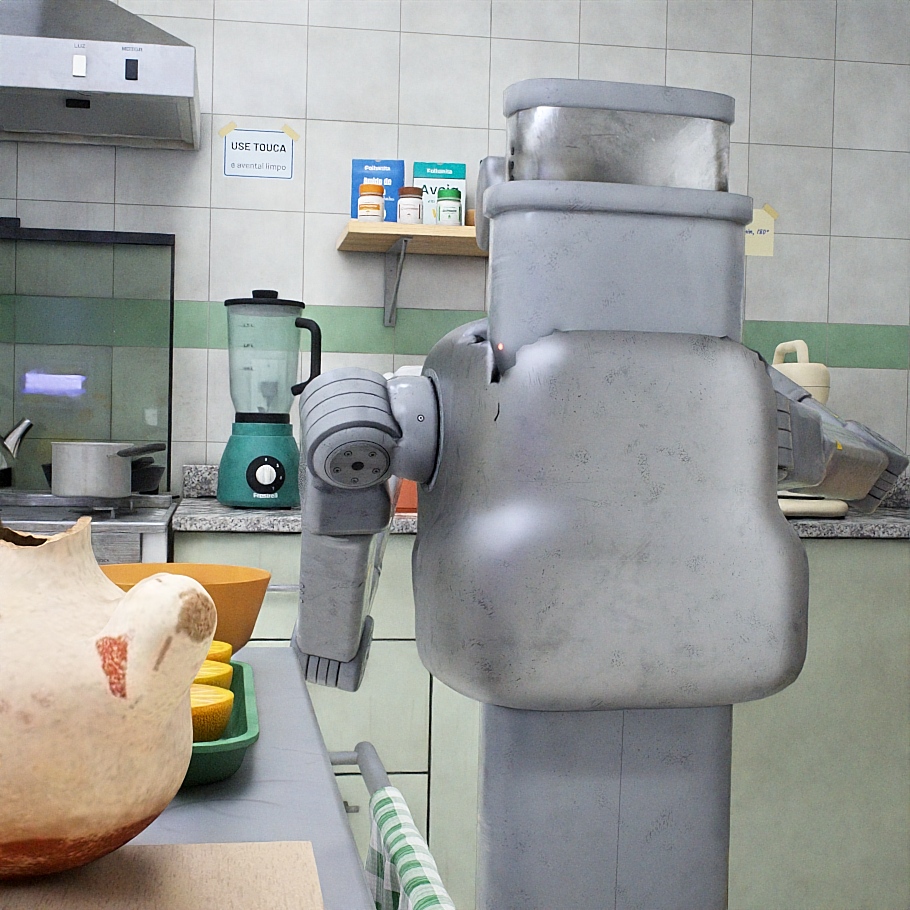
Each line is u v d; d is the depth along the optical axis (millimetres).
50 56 2483
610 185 1465
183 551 2461
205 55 3016
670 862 1509
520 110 1492
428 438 1636
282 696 939
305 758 766
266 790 697
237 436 2669
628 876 1497
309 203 3058
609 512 1425
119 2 2986
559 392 1419
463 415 1489
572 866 1482
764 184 3216
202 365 3031
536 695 1415
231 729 813
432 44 3091
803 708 2645
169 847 591
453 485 1513
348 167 3069
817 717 2650
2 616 513
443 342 1658
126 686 503
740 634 1453
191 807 663
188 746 557
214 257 3029
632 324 1482
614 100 1484
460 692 1451
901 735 2677
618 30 3154
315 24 3050
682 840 1513
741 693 1470
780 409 1764
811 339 3242
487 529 1418
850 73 3241
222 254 3032
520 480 1420
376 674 2519
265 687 970
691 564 1436
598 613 1412
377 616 2516
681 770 1510
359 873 573
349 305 3076
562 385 1420
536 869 1478
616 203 1467
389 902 778
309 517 1706
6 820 494
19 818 495
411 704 2530
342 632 1912
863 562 2656
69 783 501
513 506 1419
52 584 531
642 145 1497
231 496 2647
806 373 2732
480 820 1524
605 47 3151
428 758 2556
